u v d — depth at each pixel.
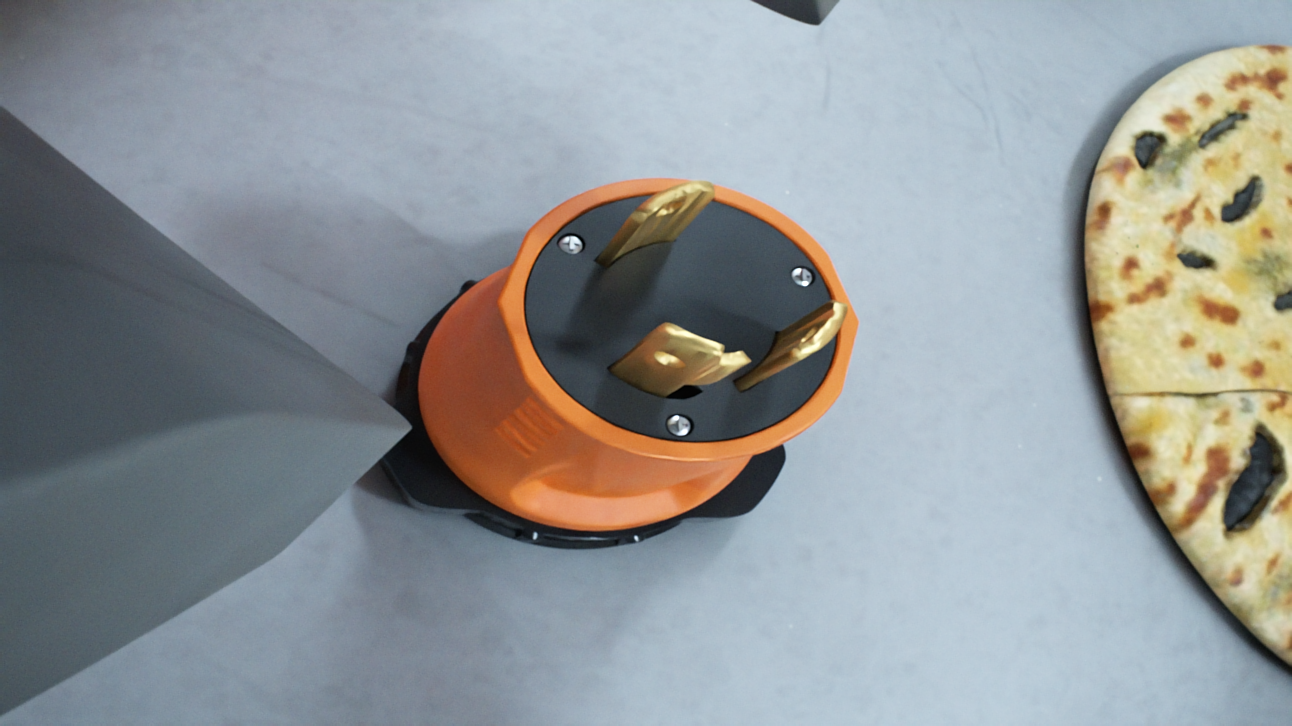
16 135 0.059
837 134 0.247
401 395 0.192
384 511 0.187
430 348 0.176
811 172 0.240
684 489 0.178
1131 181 0.255
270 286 0.196
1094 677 0.213
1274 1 0.323
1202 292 0.246
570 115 0.228
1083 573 0.222
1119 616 0.220
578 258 0.138
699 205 0.130
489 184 0.217
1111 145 0.262
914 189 0.247
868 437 0.219
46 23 0.203
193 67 0.208
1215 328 0.243
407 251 0.207
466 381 0.158
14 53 0.198
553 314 0.134
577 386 0.132
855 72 0.256
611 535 0.183
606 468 0.145
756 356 0.140
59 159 0.063
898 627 0.206
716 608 0.197
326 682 0.174
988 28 0.275
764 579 0.202
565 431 0.136
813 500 0.211
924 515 0.216
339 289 0.200
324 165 0.208
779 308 0.144
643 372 0.128
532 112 0.226
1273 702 0.224
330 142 0.211
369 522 0.186
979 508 0.221
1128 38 0.291
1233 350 0.243
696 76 0.242
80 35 0.204
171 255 0.056
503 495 0.170
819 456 0.215
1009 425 0.230
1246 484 0.230
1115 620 0.220
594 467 0.146
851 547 0.209
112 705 0.162
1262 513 0.227
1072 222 0.257
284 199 0.204
